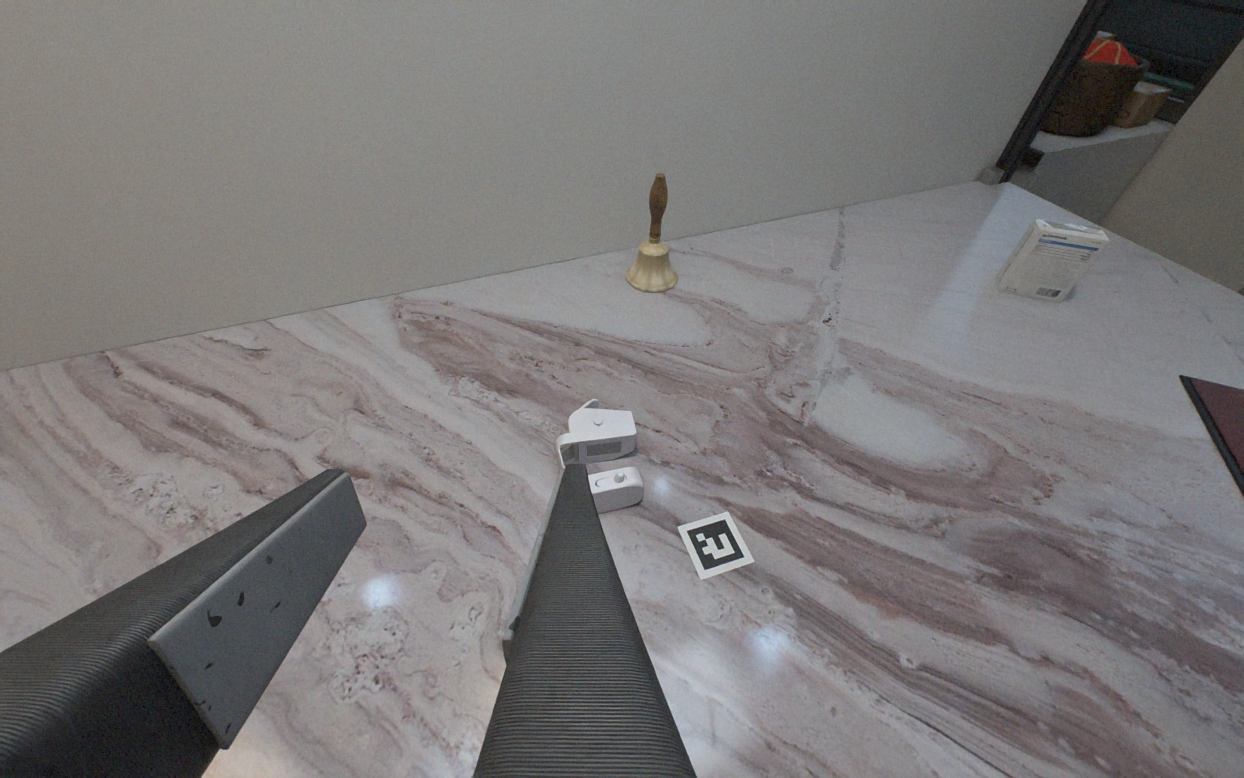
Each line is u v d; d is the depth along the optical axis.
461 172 0.651
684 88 0.688
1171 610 0.446
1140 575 0.468
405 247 0.689
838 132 0.840
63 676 0.053
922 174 0.989
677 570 0.457
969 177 1.051
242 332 0.663
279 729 0.366
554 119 0.650
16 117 0.465
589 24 0.592
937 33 0.784
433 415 0.575
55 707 0.050
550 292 0.745
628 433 0.514
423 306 0.713
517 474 0.523
